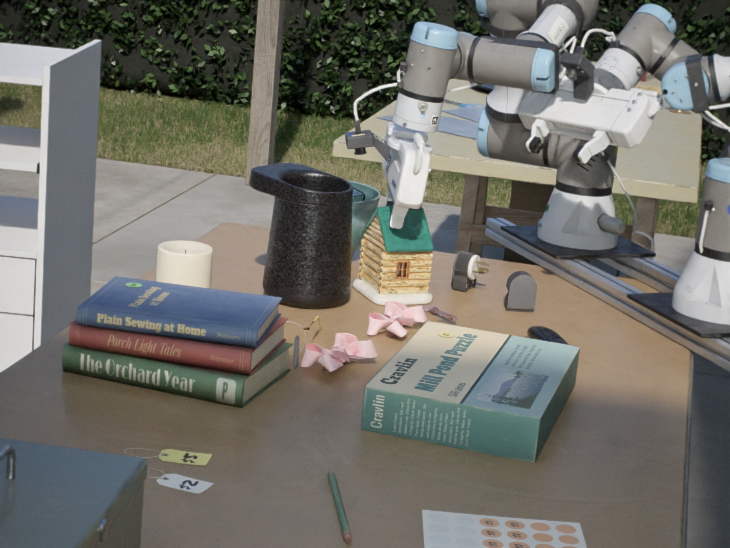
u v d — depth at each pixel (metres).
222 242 2.335
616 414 1.738
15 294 2.703
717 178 1.995
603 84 2.127
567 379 1.734
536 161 2.379
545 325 2.058
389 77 7.873
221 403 1.656
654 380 1.870
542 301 2.173
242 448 1.539
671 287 2.262
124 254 5.017
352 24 7.819
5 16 8.255
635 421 1.721
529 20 2.247
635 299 2.096
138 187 6.003
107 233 5.263
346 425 1.628
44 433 1.531
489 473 1.534
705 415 3.988
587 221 2.344
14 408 1.590
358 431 1.614
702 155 7.639
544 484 1.519
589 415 1.727
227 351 1.649
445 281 2.231
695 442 3.786
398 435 1.607
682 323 1.996
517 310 2.110
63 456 1.272
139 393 1.666
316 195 1.989
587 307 2.164
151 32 8.096
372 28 7.783
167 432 1.563
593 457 1.602
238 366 1.648
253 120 6.140
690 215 6.302
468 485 1.499
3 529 1.130
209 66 8.071
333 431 1.608
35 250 2.691
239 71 8.041
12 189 5.777
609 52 2.107
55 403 1.614
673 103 2.004
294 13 7.902
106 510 1.181
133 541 1.276
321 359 1.770
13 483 1.211
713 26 7.427
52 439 1.518
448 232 5.732
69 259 2.890
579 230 2.355
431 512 1.426
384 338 1.938
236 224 2.455
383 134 3.306
